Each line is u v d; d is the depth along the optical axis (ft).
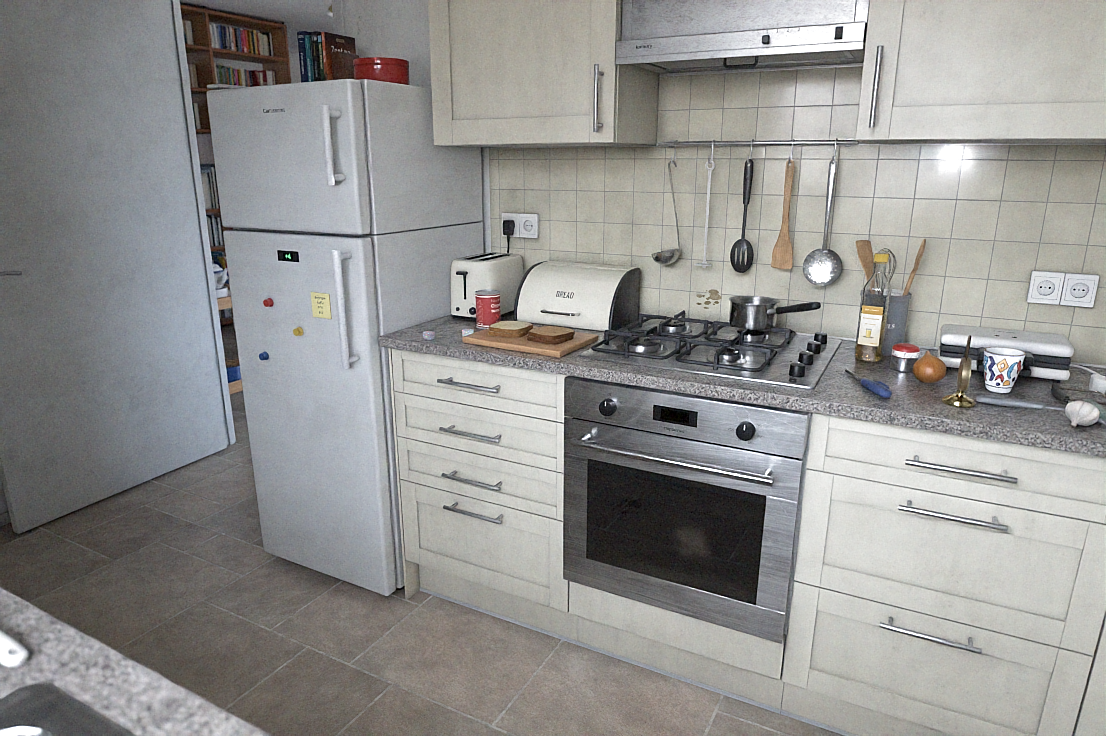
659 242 7.337
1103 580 4.510
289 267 7.032
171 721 2.103
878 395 5.046
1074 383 5.350
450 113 6.922
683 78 6.814
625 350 5.957
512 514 6.735
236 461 11.347
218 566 8.385
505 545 6.908
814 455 5.217
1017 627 4.831
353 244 6.556
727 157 6.802
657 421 5.617
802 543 5.428
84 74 9.044
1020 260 5.872
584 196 7.609
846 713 5.830
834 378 5.482
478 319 7.115
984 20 4.766
